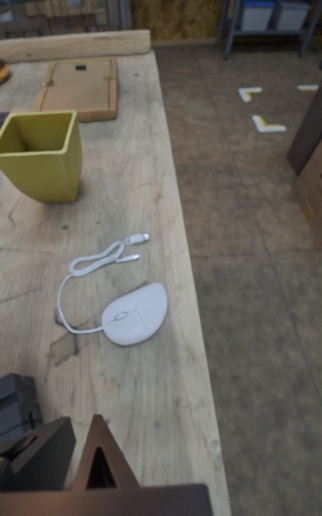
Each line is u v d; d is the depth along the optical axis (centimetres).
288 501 79.7
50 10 166.0
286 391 96.3
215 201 148.7
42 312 25.9
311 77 224.5
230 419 92.2
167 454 19.4
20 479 7.1
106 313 24.6
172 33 262.2
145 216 32.1
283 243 131.9
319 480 82.0
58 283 27.5
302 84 218.1
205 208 146.1
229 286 120.1
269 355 103.4
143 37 55.1
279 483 82.2
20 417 17.7
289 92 211.4
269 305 114.6
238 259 127.7
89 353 23.6
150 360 23.1
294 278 121.2
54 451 9.2
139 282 27.3
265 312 112.9
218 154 171.1
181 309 25.6
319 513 77.3
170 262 28.5
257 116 193.6
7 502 5.6
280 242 132.3
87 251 29.6
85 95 45.4
